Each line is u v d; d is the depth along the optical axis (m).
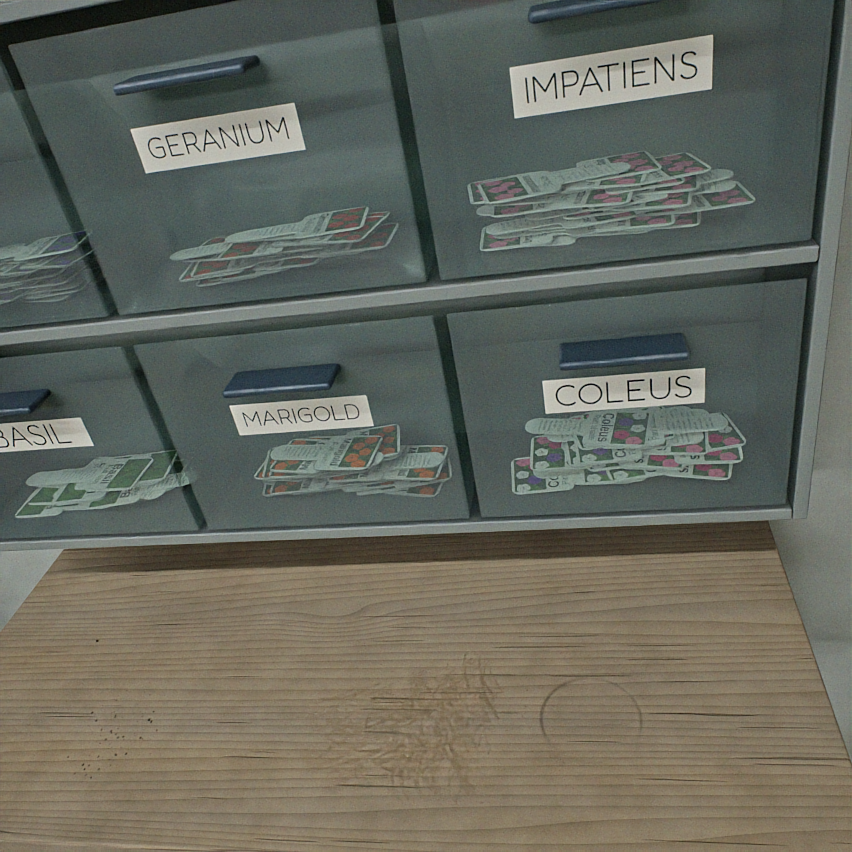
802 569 0.879
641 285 0.704
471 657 0.705
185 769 0.656
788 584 0.715
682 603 0.716
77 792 0.655
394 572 0.817
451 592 0.778
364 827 0.586
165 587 0.859
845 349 0.728
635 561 0.771
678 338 0.558
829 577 0.880
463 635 0.729
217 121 0.527
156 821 0.620
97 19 0.640
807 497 0.629
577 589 0.753
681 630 0.691
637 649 0.682
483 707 0.658
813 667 0.637
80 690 0.752
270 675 0.727
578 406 0.612
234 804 0.621
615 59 0.474
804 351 0.573
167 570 0.883
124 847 0.607
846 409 0.762
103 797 0.647
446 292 0.572
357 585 0.810
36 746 0.703
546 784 0.591
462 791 0.598
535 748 0.618
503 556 0.809
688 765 0.584
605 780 0.586
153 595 0.851
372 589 0.801
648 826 0.551
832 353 0.732
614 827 0.555
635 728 0.618
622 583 0.750
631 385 0.596
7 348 0.837
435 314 0.747
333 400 0.640
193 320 0.614
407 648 0.727
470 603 0.761
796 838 0.528
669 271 0.541
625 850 0.540
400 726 0.656
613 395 0.603
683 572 0.748
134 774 0.661
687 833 0.543
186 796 0.634
